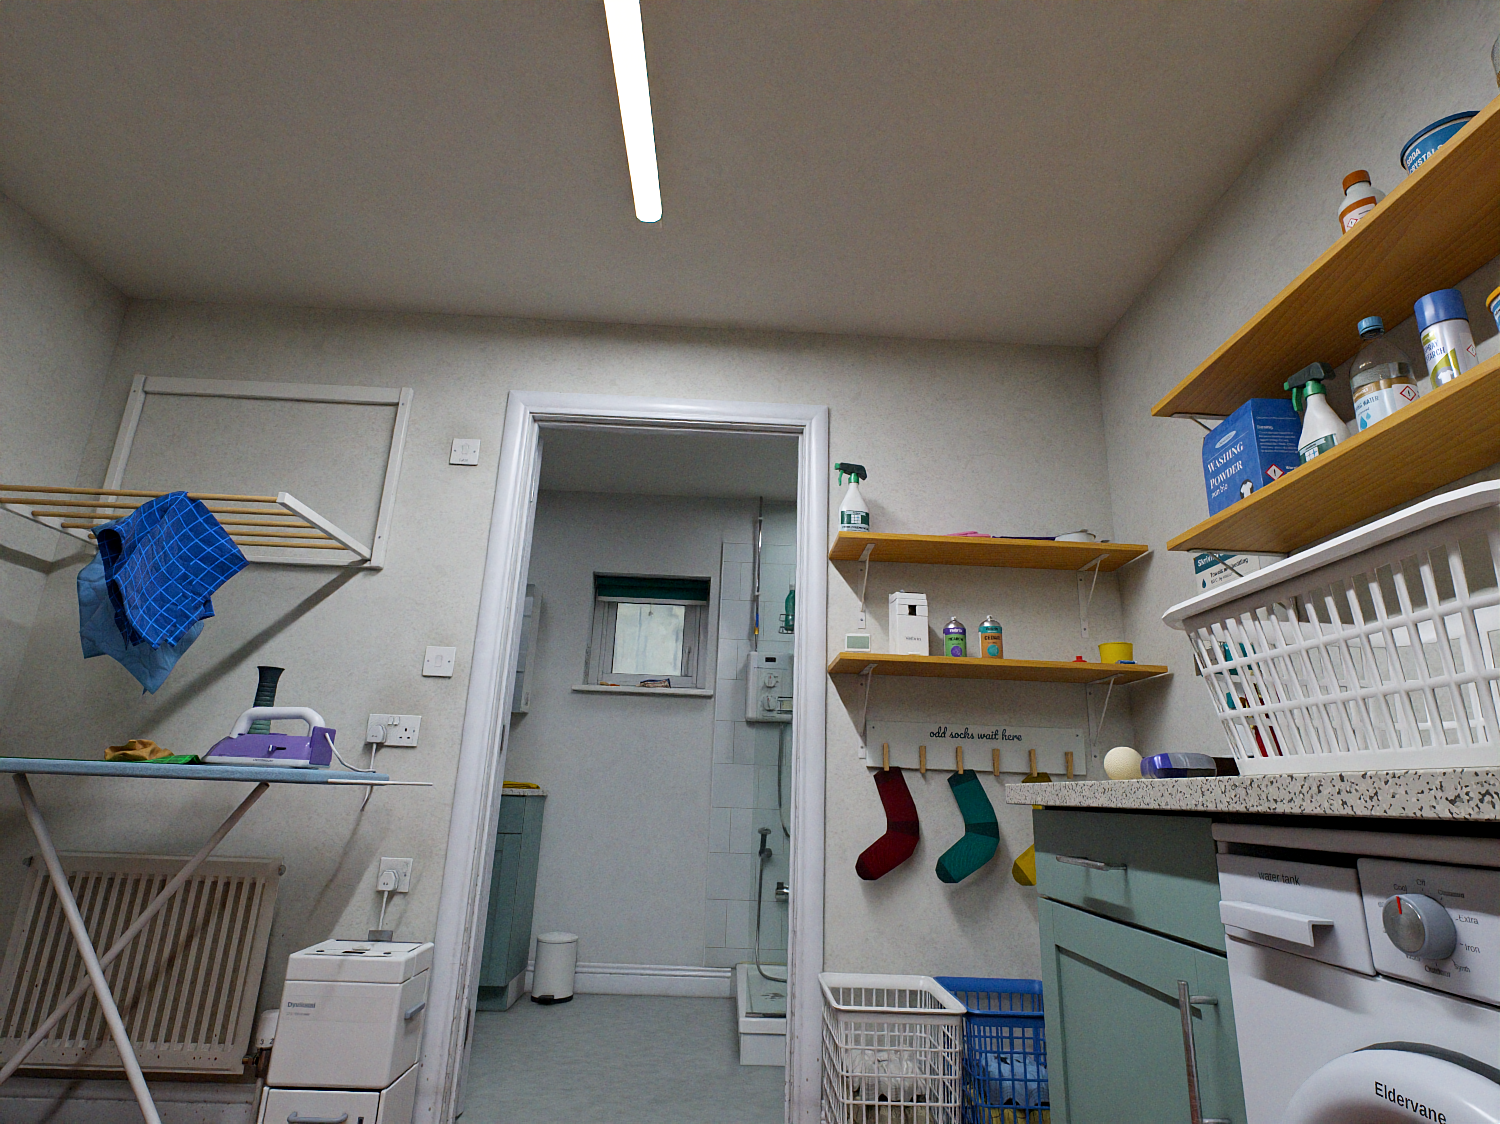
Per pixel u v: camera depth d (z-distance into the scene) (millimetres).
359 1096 1729
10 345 2149
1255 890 865
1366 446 1179
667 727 3756
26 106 1831
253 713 1855
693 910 3537
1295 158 1704
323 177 2013
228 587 2305
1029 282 2315
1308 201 1658
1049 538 2243
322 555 2341
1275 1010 832
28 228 2188
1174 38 1567
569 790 3662
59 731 2178
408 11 1571
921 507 2448
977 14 1534
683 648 4029
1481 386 1005
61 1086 1937
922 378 2573
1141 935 1111
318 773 1666
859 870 2102
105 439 2420
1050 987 1405
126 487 2379
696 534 4029
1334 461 1232
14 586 2193
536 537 3996
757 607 3887
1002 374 2587
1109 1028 1205
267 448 2429
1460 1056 628
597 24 1583
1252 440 1526
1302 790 746
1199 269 2047
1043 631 2351
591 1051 2666
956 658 2065
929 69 1653
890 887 2138
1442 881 641
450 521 2384
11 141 1935
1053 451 2516
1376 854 712
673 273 2335
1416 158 1191
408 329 2560
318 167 1981
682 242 2201
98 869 2016
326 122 1844
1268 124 1754
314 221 2173
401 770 2180
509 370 2531
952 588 2379
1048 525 2446
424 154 1927
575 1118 2121
